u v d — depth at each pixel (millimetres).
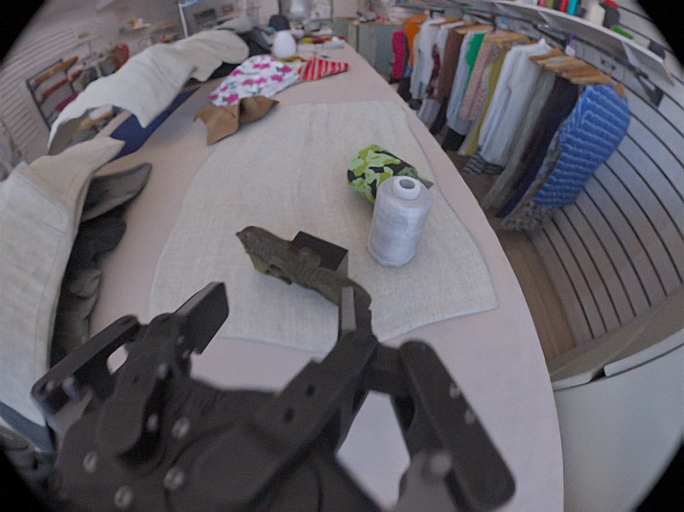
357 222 243
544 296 1046
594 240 765
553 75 526
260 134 360
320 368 57
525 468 104
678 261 269
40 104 982
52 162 138
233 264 216
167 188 294
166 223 252
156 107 316
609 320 652
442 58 1206
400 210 160
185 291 199
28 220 107
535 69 598
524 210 957
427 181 277
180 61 337
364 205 257
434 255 220
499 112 871
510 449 117
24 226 102
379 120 380
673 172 244
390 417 144
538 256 1199
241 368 164
